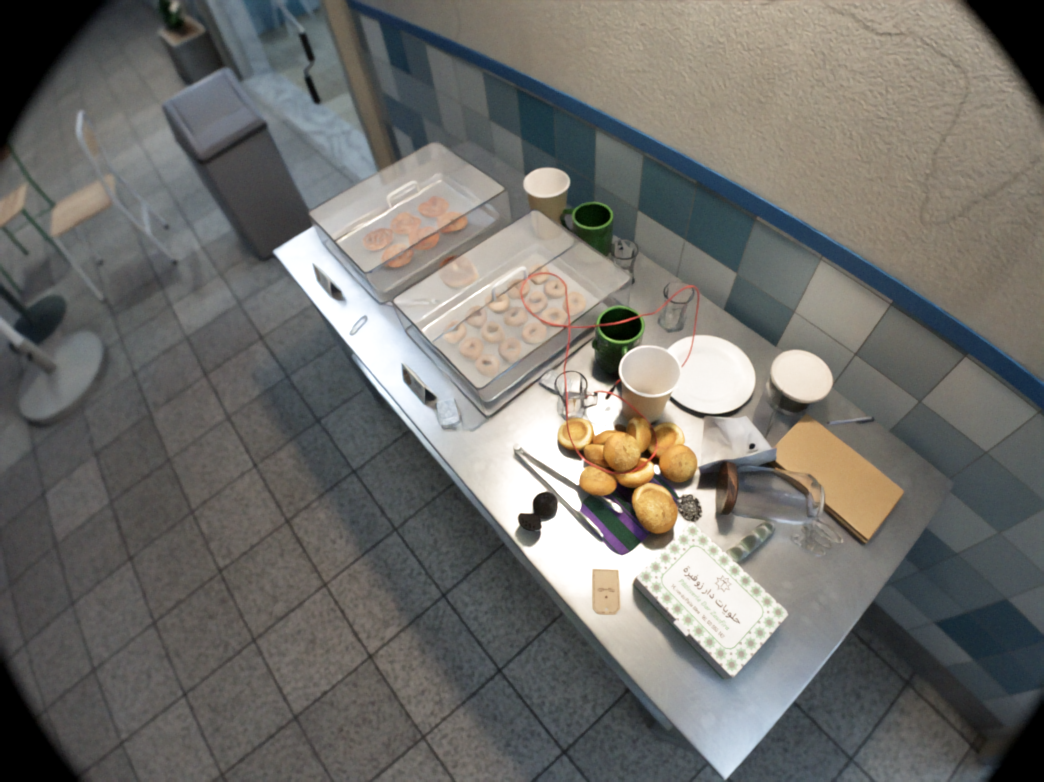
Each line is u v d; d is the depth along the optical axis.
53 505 1.948
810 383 0.980
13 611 1.708
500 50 1.264
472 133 1.623
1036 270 0.622
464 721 1.480
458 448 1.054
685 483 0.979
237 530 1.844
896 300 0.837
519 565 1.710
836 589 0.855
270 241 2.541
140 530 1.867
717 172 0.988
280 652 1.613
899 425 0.991
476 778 1.398
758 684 0.792
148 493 1.949
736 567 0.835
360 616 1.660
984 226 0.654
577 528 0.950
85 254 2.821
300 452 1.996
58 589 1.755
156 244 2.536
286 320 2.365
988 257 0.674
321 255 1.392
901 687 1.413
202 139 2.033
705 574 0.833
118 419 2.152
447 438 1.068
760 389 1.072
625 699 1.480
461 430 1.075
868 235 0.818
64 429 2.150
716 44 0.817
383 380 1.157
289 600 1.700
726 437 0.978
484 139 1.590
